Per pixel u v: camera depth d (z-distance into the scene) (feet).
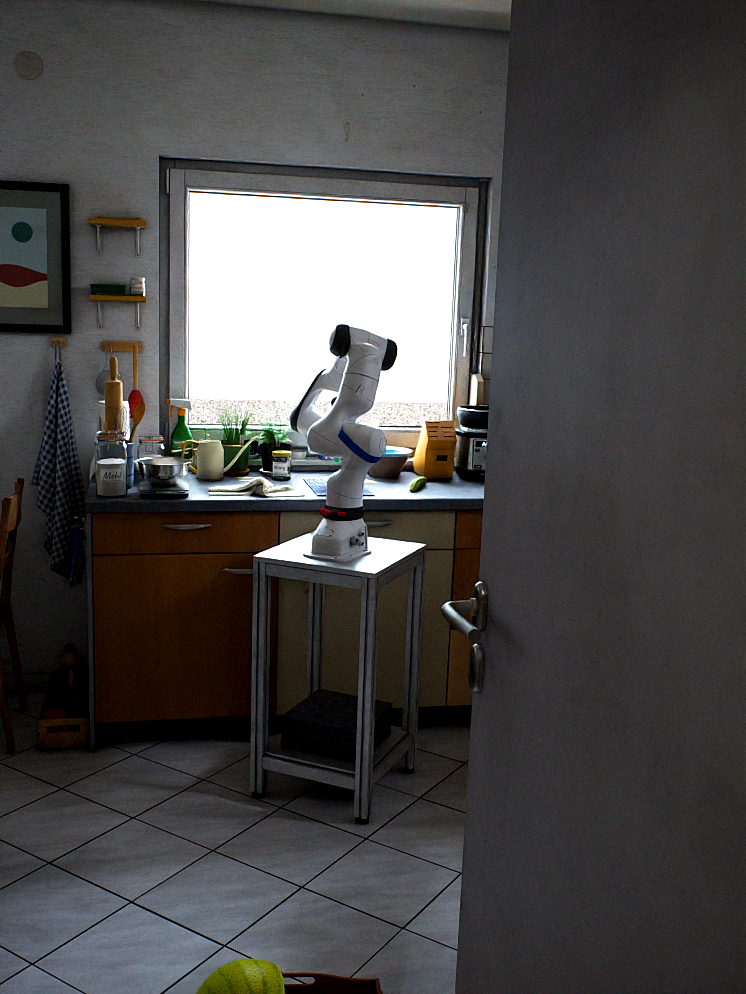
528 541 4.163
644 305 3.184
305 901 8.457
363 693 9.536
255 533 11.025
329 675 11.516
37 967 7.486
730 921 2.722
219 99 11.909
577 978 3.698
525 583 4.198
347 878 8.823
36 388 12.071
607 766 3.454
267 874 8.839
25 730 11.586
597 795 3.531
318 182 12.491
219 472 11.969
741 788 2.672
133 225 11.557
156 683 11.099
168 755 11.091
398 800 10.269
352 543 9.804
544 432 3.990
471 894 4.912
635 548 3.251
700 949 2.871
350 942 7.930
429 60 12.342
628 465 3.296
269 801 10.149
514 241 4.303
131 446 11.136
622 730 3.344
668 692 3.048
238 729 11.641
